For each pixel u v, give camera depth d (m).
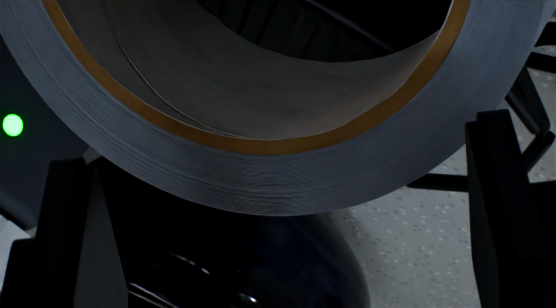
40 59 0.260
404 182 0.244
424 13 0.289
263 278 0.438
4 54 0.397
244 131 0.254
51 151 0.402
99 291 0.211
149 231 0.440
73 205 0.209
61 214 0.206
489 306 0.207
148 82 0.261
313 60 0.302
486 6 0.226
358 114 0.244
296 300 0.443
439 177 0.374
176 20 0.284
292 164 0.250
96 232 0.214
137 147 0.260
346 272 0.459
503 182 0.199
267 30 0.303
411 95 0.237
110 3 0.269
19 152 0.396
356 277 0.465
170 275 0.430
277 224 0.444
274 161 0.251
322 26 0.292
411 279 0.505
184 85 0.267
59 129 0.404
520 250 0.186
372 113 0.241
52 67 0.260
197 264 0.433
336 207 0.250
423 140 0.240
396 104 0.238
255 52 0.290
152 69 0.266
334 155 0.247
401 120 0.239
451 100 0.235
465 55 0.231
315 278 0.447
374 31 0.287
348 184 0.248
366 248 0.500
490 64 0.230
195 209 0.441
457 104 0.234
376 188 0.246
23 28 0.259
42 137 0.401
